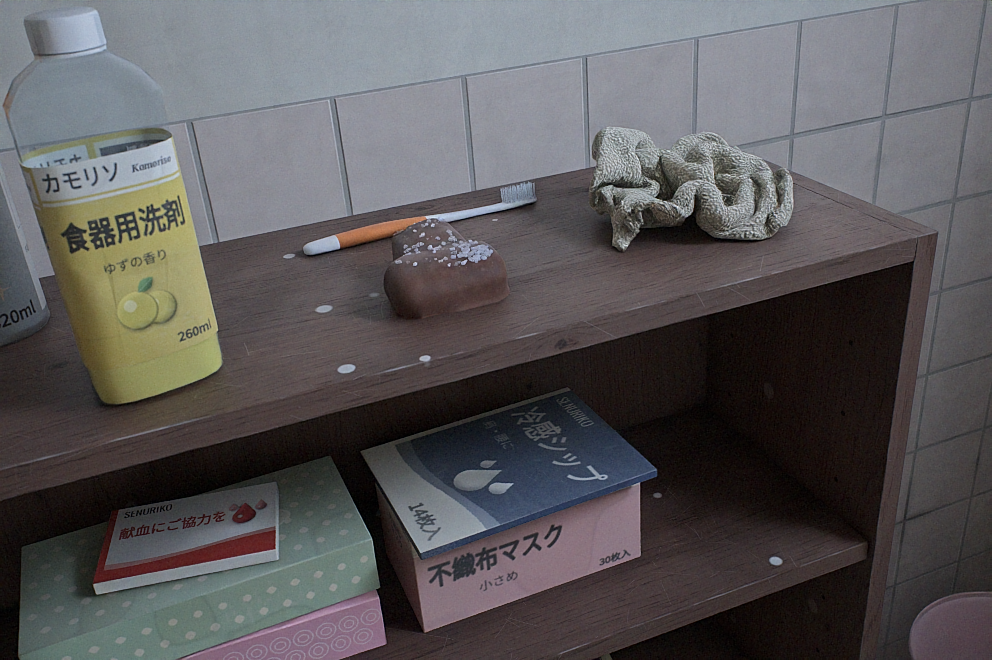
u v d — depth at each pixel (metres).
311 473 0.736
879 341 0.690
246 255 0.694
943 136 0.970
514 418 0.781
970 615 1.164
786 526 0.779
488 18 0.746
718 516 0.796
